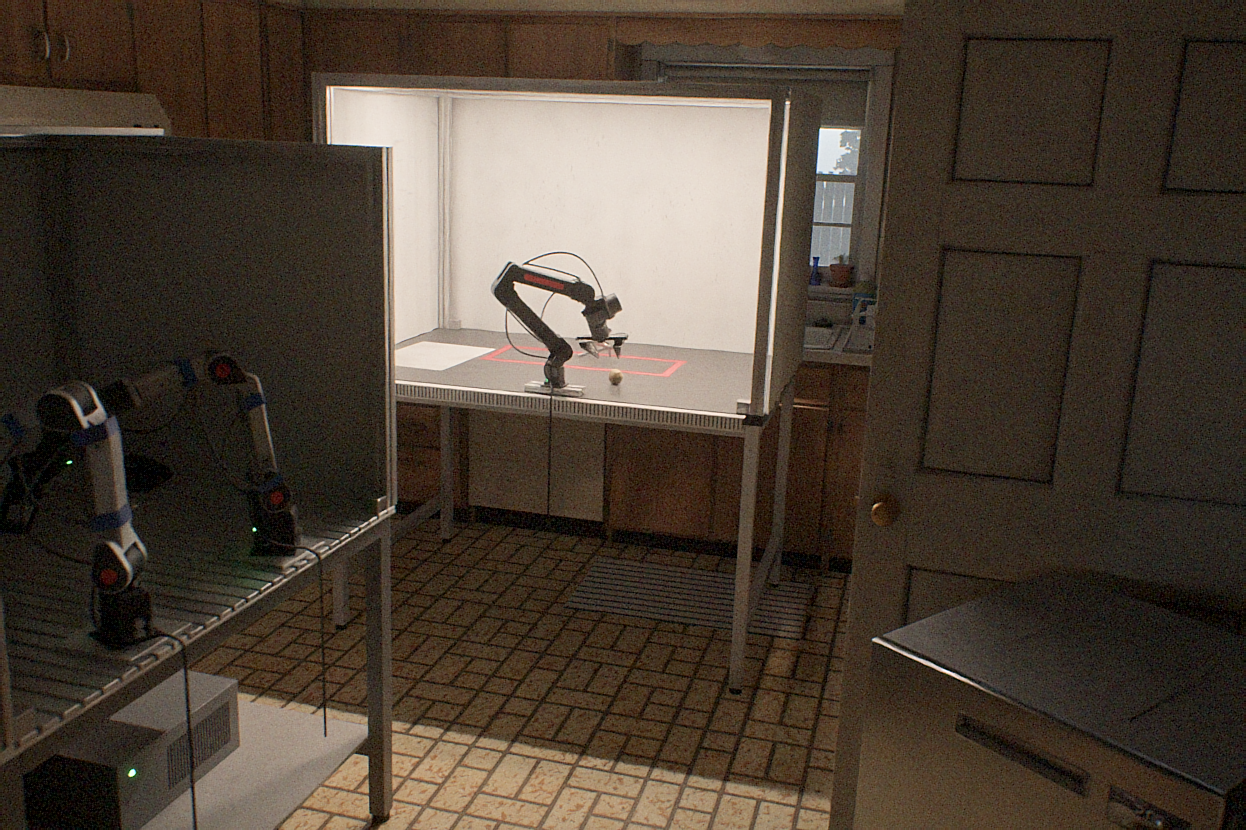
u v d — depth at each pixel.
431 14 4.693
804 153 3.540
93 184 2.699
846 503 4.368
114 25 3.731
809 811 2.922
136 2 3.820
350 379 2.612
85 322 2.795
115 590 1.858
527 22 4.594
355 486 2.672
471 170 4.356
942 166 2.268
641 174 4.179
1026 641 1.990
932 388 2.382
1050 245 2.241
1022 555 2.391
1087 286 2.237
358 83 3.382
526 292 4.411
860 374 4.243
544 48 4.583
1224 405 2.213
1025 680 1.839
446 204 4.360
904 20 2.230
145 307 2.733
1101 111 2.173
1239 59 2.078
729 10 4.351
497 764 3.080
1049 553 2.373
